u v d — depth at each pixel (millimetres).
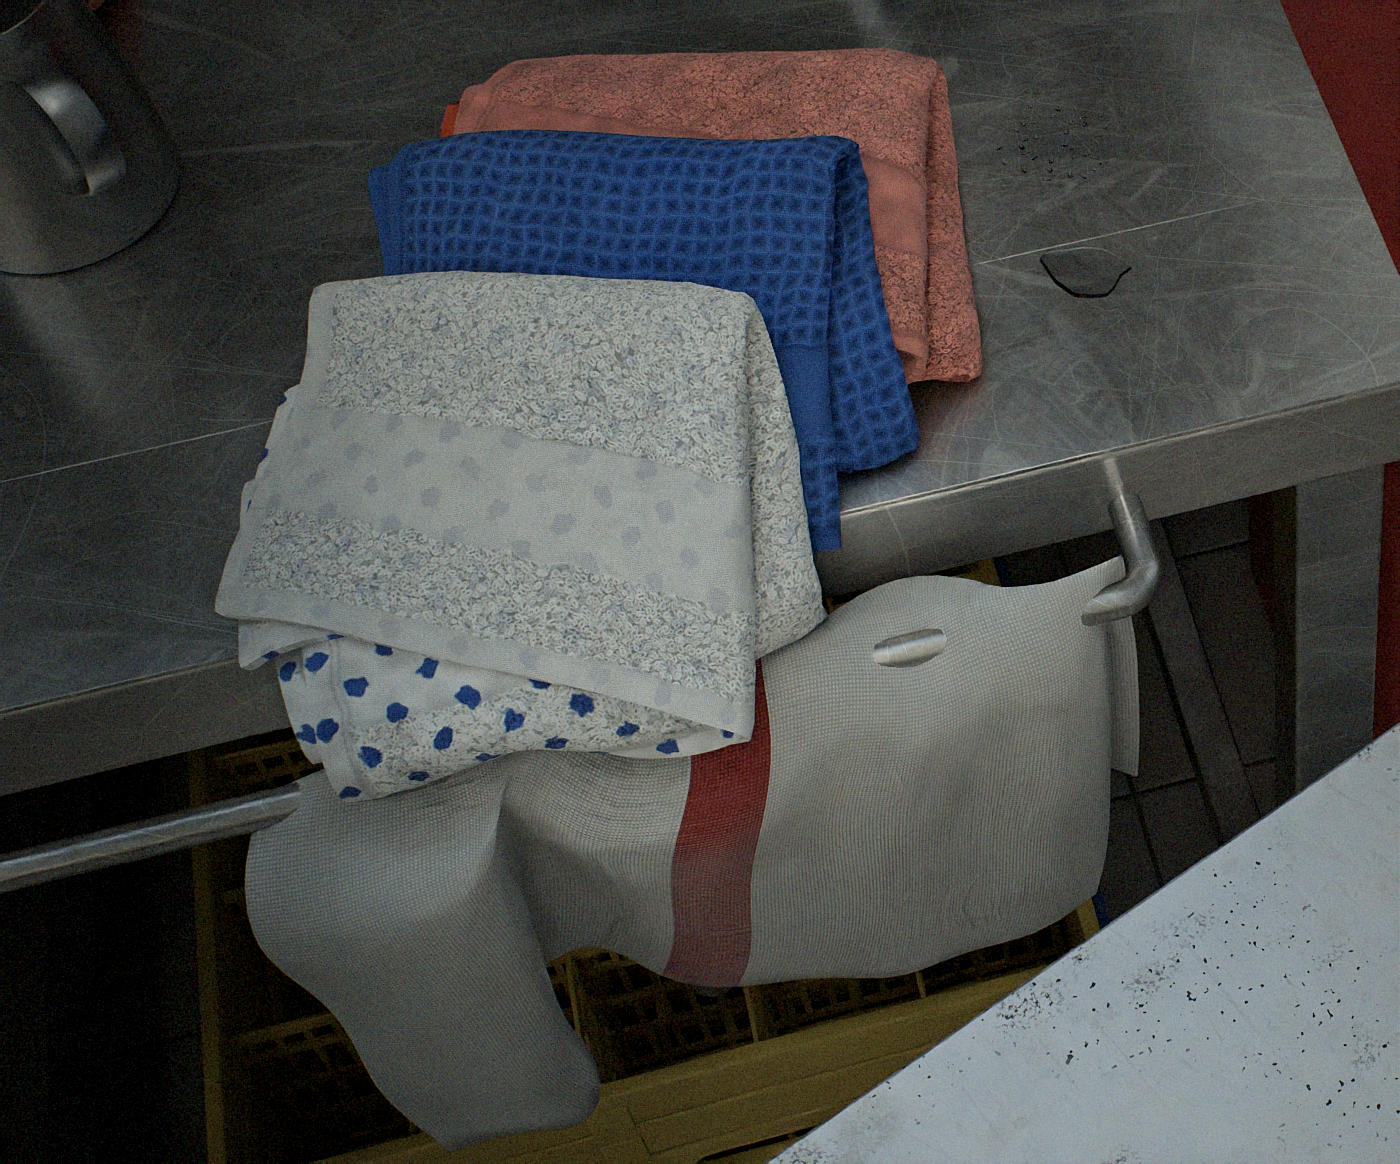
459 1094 1032
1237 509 2093
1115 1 1139
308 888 938
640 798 956
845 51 1053
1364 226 1054
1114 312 1029
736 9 1142
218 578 962
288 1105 1557
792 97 1035
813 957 1082
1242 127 1090
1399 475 1460
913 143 1018
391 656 921
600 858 959
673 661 920
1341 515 1116
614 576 925
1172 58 1116
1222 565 2060
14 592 960
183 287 1051
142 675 937
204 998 1459
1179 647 1785
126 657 941
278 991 1606
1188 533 2080
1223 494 1028
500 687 920
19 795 1763
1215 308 1029
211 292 1048
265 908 938
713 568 916
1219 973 876
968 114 1099
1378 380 1005
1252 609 2033
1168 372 1010
